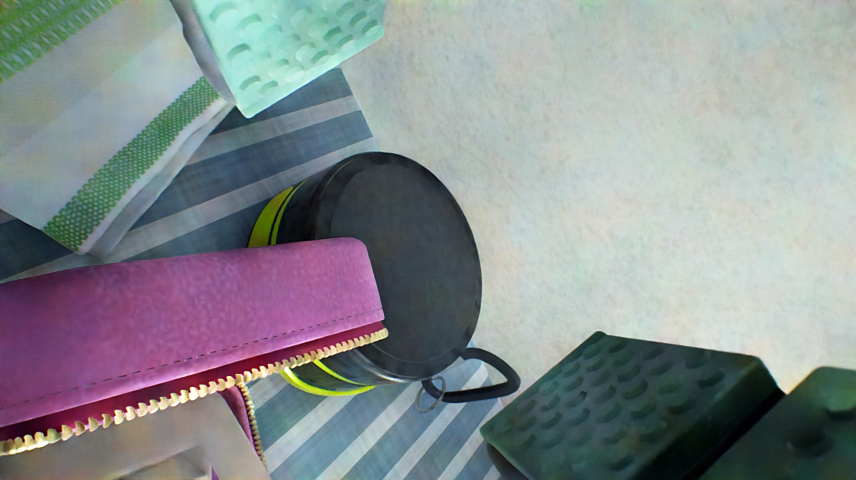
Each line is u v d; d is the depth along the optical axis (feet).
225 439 0.720
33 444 0.341
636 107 1.035
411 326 0.869
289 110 1.063
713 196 1.027
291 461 0.902
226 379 0.416
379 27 0.266
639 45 0.990
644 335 1.220
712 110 0.971
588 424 0.207
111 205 0.696
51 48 0.723
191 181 0.882
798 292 1.017
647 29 0.973
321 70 0.262
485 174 1.268
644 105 1.027
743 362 0.180
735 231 1.032
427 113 1.284
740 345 1.115
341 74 1.195
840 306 0.990
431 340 0.895
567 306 1.295
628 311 1.217
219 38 0.189
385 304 0.838
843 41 0.842
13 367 0.342
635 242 1.144
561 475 0.188
